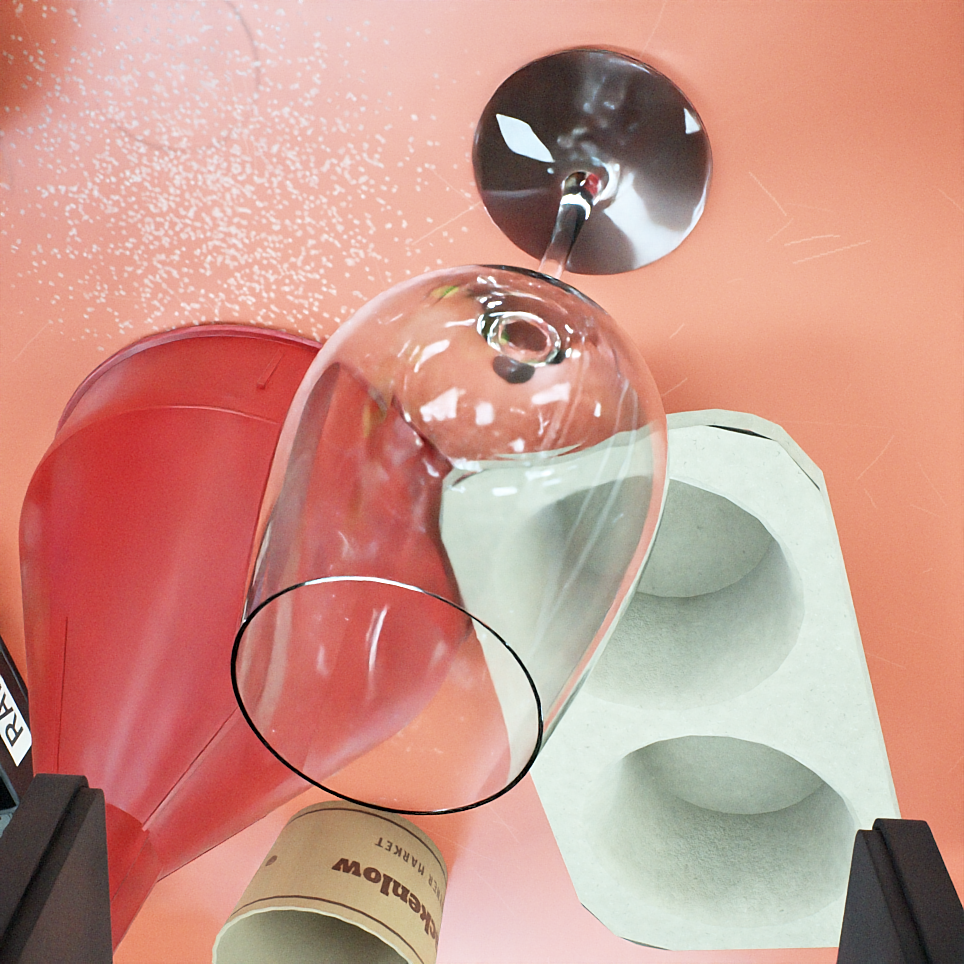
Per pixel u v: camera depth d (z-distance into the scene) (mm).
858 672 484
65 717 449
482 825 633
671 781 591
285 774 473
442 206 477
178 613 456
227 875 687
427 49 449
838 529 513
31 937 151
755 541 519
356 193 481
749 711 502
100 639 456
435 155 468
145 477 479
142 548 467
